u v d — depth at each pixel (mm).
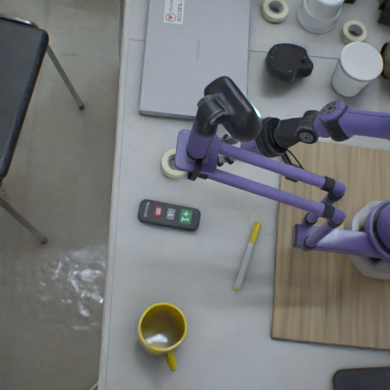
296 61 1365
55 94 2105
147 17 1397
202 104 811
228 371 1169
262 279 1238
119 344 1155
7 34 1640
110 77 2158
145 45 1350
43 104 2087
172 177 1275
